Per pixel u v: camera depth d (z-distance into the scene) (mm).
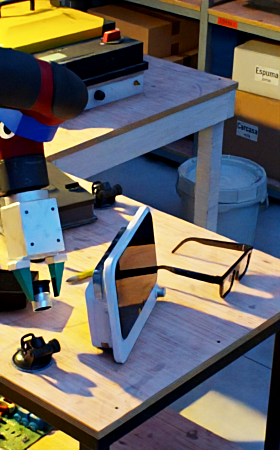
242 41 5886
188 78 2912
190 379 1723
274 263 2036
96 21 2802
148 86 2844
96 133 2537
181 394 1716
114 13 4476
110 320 1672
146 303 1831
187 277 1905
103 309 1700
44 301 1747
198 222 3078
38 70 1593
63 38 2692
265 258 2052
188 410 2948
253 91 4065
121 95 2750
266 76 4009
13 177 1732
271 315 1867
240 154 4178
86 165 2529
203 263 2026
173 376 1693
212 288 1944
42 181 1746
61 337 1783
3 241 2079
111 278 1643
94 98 2684
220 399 2998
